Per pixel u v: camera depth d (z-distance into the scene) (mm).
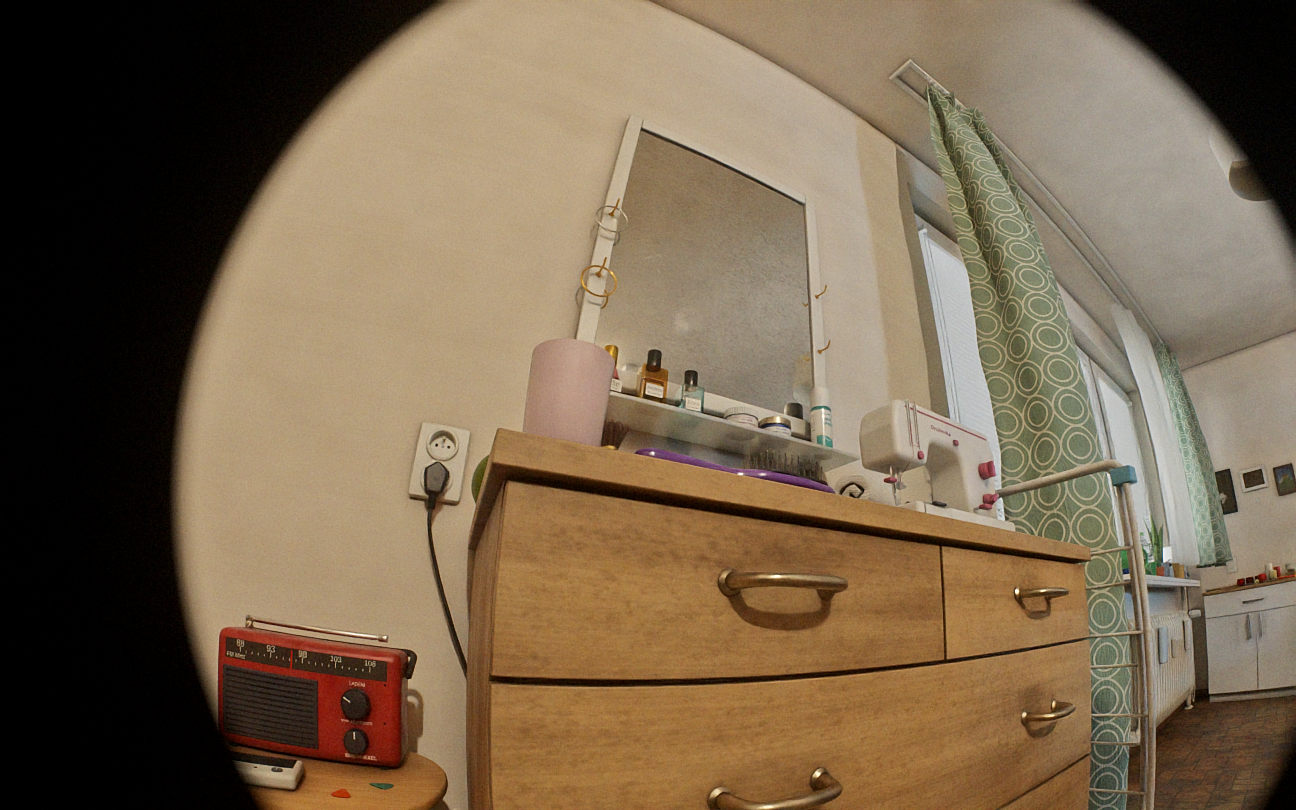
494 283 766
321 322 584
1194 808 1153
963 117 1542
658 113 1068
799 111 1428
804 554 430
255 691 346
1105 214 1969
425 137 717
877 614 464
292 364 550
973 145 1255
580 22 991
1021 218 1155
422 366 675
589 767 293
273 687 359
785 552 419
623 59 1046
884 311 1376
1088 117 1468
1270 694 2208
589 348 378
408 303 673
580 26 988
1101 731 819
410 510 631
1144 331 2879
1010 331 1101
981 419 1754
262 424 514
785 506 416
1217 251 1990
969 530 561
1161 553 2482
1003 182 1211
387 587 591
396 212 674
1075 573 747
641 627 337
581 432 366
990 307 1158
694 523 378
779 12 1235
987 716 534
